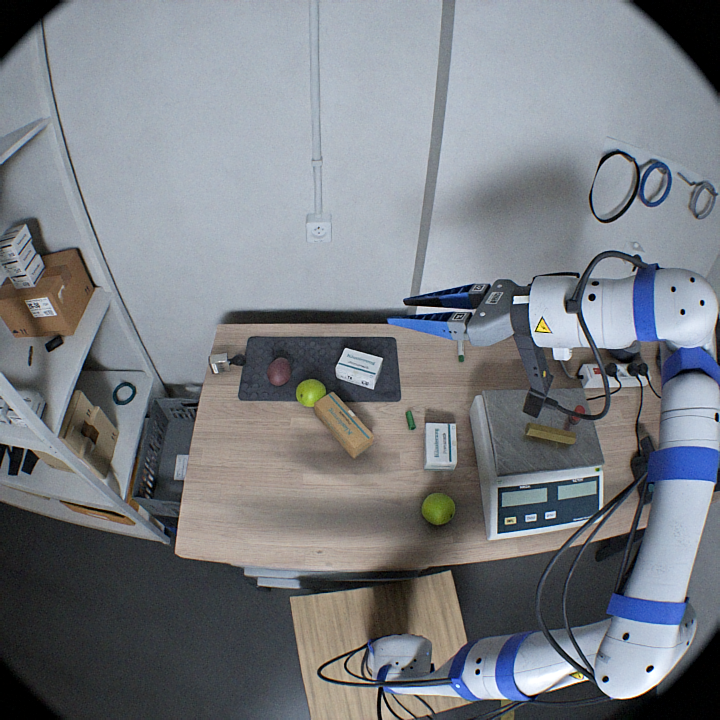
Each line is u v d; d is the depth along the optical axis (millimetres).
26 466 1270
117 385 1536
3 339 1084
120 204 1008
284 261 1205
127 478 1295
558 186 850
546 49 582
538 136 755
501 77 656
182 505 868
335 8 637
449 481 917
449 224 963
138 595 1429
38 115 723
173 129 853
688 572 207
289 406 1038
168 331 1431
